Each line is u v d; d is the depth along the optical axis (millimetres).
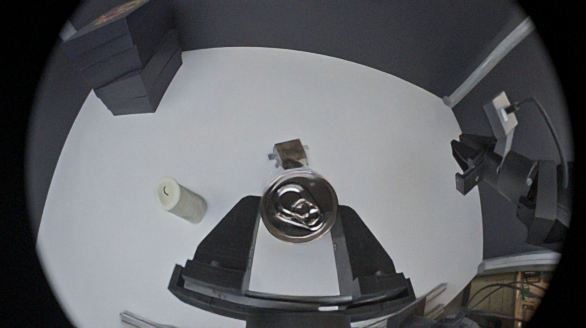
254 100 409
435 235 391
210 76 411
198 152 335
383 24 396
